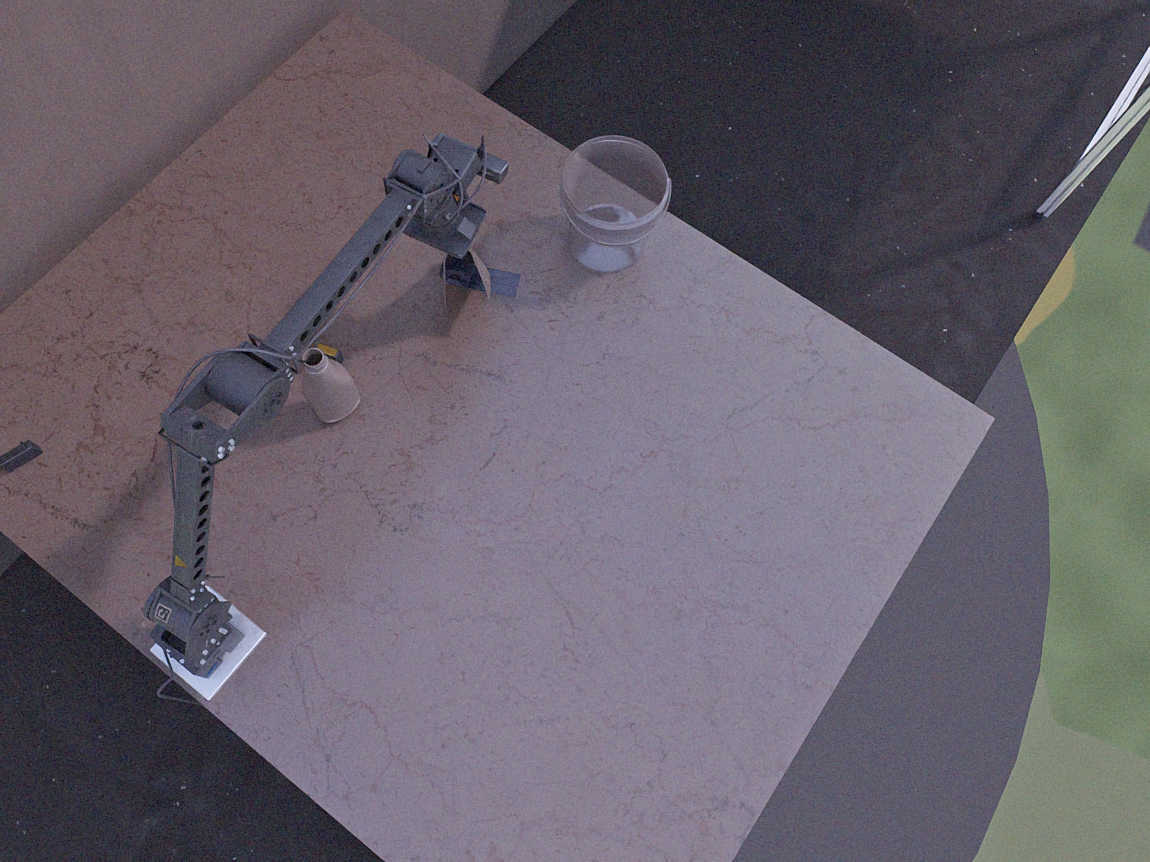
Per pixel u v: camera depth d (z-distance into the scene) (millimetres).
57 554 1499
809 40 2952
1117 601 12701
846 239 2672
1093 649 12605
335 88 1878
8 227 1622
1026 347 14737
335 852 2018
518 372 1655
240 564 1505
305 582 1499
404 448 1592
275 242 1736
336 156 1815
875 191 2740
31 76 1485
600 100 2827
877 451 1626
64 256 1772
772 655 1485
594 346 1681
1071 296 14423
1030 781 12184
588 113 2806
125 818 2026
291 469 1570
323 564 1511
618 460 1600
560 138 2767
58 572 1489
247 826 2030
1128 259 13970
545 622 1490
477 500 1562
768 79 2885
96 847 2003
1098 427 13732
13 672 2132
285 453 1580
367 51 1918
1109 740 11907
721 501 1579
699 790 1404
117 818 2026
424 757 1406
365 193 1786
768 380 1669
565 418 1625
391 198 1257
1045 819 11800
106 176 1742
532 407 1631
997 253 2675
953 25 3001
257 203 1767
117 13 1550
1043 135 2845
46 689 2121
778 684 1468
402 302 1699
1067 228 2718
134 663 2150
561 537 1544
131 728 2096
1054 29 3012
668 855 1368
